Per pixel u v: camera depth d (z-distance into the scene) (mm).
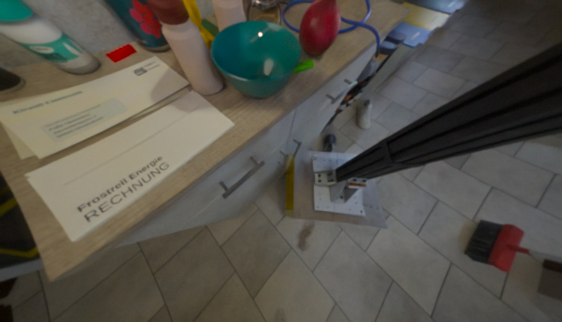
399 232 951
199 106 244
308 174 604
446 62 1606
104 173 195
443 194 1057
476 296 857
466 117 196
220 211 477
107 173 195
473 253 900
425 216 995
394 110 1360
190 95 252
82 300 818
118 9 246
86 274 854
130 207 184
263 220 956
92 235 173
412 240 937
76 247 169
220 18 232
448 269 893
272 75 271
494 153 1192
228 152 216
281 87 219
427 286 857
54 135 219
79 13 270
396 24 375
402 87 1477
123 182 191
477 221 998
